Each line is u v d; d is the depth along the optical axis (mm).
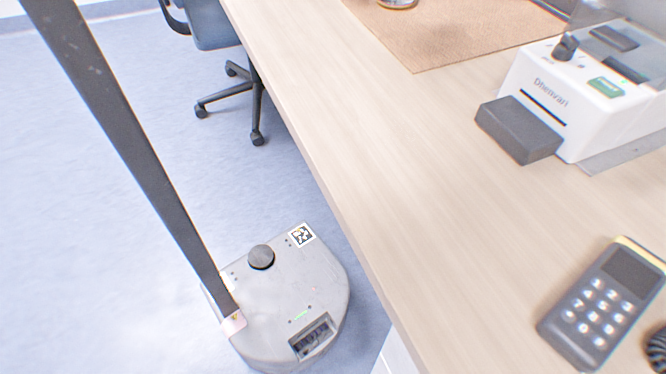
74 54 338
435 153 431
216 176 1381
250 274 961
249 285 942
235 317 890
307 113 475
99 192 1329
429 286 327
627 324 284
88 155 1444
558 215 377
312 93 501
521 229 366
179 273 1133
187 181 1364
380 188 397
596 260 321
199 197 1318
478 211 379
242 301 916
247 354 839
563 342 278
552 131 413
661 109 402
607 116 359
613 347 275
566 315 287
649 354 289
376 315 1055
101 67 359
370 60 553
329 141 443
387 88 510
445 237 359
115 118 401
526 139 404
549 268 339
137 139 434
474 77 527
